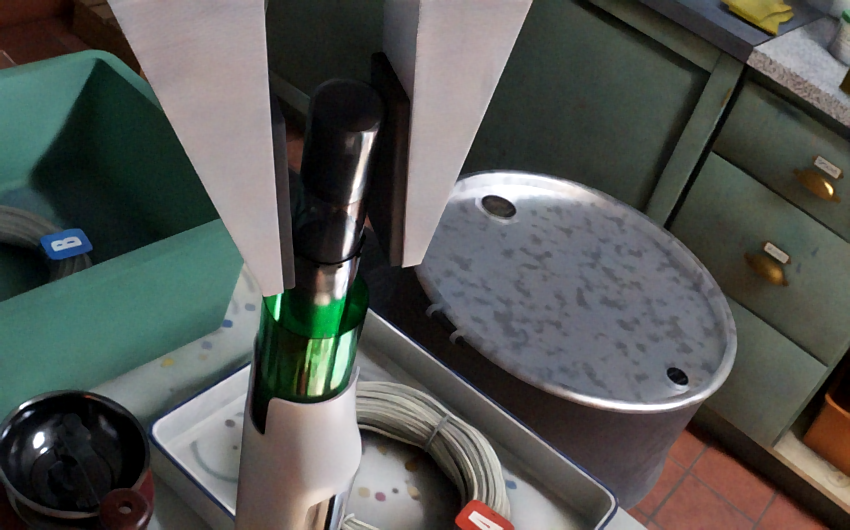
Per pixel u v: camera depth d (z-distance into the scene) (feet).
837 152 5.481
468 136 0.415
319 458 0.580
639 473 3.835
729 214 6.133
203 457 2.322
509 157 7.193
